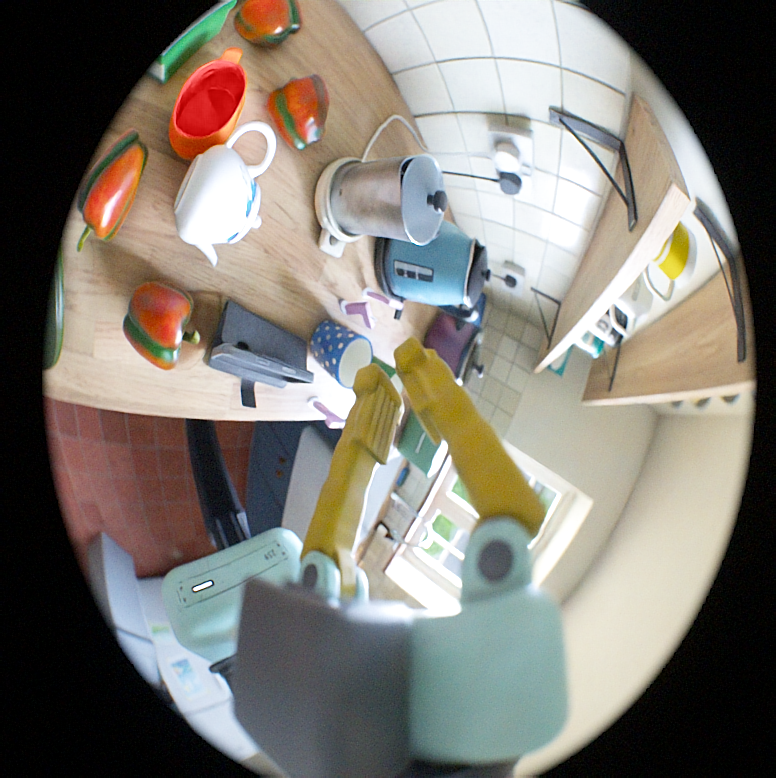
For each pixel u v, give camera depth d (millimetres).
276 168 178
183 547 727
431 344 696
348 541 74
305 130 145
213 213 103
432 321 739
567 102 95
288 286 277
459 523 1252
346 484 83
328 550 65
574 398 805
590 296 261
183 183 79
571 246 362
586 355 776
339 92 168
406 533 1134
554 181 251
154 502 532
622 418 642
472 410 71
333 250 297
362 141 250
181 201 75
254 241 205
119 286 60
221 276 185
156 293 91
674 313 162
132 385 102
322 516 75
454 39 93
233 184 105
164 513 601
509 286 663
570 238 344
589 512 674
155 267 100
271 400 322
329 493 81
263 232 210
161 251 101
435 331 695
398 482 1120
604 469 668
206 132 76
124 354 85
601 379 584
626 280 141
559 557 715
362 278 398
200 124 63
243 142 123
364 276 400
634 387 331
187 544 765
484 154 268
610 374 512
